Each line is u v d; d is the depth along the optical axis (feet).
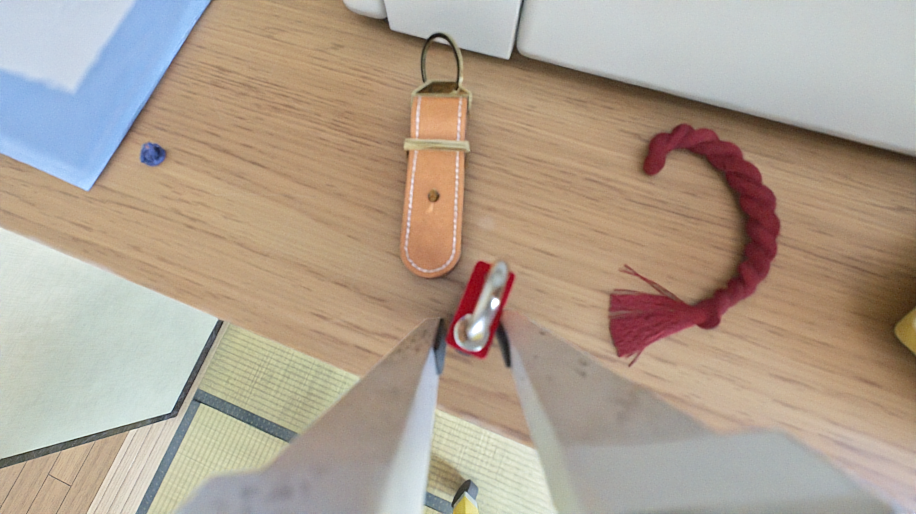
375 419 0.187
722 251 0.445
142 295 2.091
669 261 0.446
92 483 2.643
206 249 0.488
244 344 2.825
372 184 0.496
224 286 0.473
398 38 0.554
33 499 2.641
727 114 0.489
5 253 1.429
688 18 0.366
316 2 0.582
